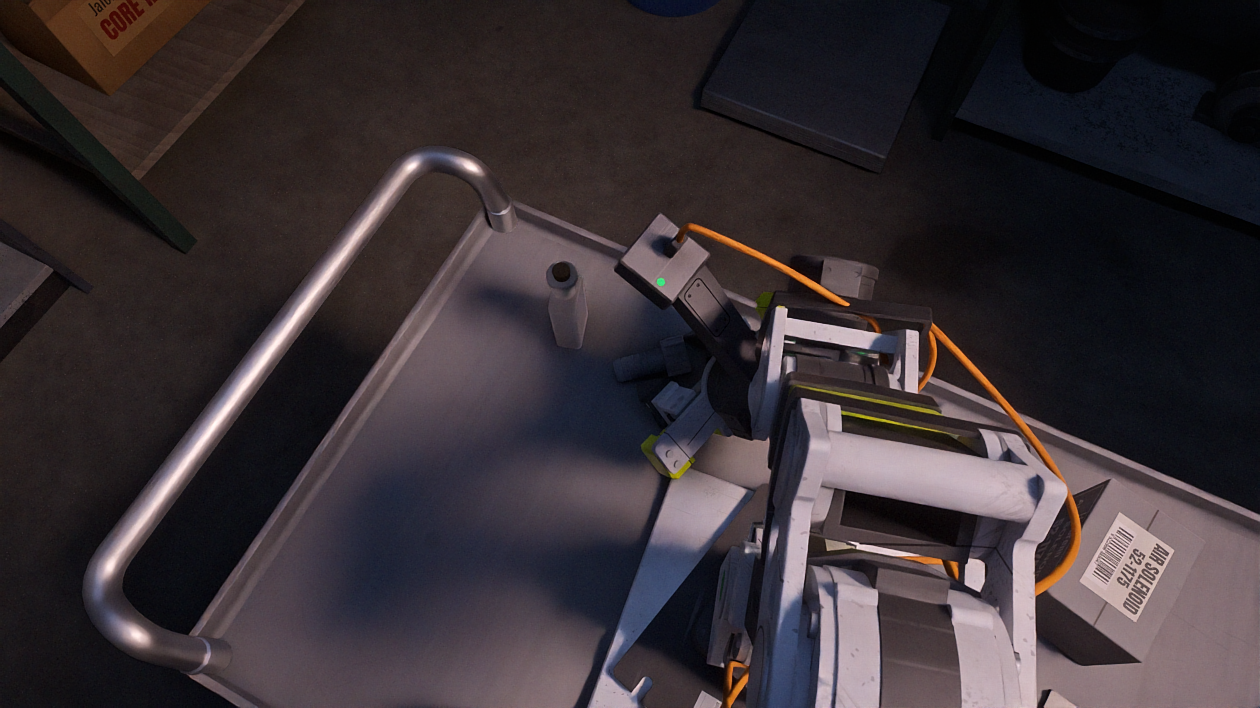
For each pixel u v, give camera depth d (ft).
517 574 1.914
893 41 6.032
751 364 1.677
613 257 2.273
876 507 0.959
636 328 2.197
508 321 2.205
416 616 1.873
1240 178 5.333
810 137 5.731
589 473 2.021
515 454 2.042
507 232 2.330
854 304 1.440
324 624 1.865
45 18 4.578
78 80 5.210
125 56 5.149
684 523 1.926
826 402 0.892
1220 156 5.411
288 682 1.811
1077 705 1.794
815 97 5.796
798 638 0.765
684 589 1.832
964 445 0.914
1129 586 1.667
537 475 2.018
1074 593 1.662
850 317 1.573
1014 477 0.768
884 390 1.167
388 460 2.034
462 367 2.145
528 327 2.197
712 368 1.827
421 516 1.973
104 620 1.596
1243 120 5.131
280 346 1.873
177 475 1.730
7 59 3.915
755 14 6.149
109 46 5.021
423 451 2.045
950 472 0.770
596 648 1.843
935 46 6.017
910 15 6.148
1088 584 1.668
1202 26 5.784
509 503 1.988
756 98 5.791
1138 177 5.406
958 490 0.767
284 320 1.882
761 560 0.952
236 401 1.809
